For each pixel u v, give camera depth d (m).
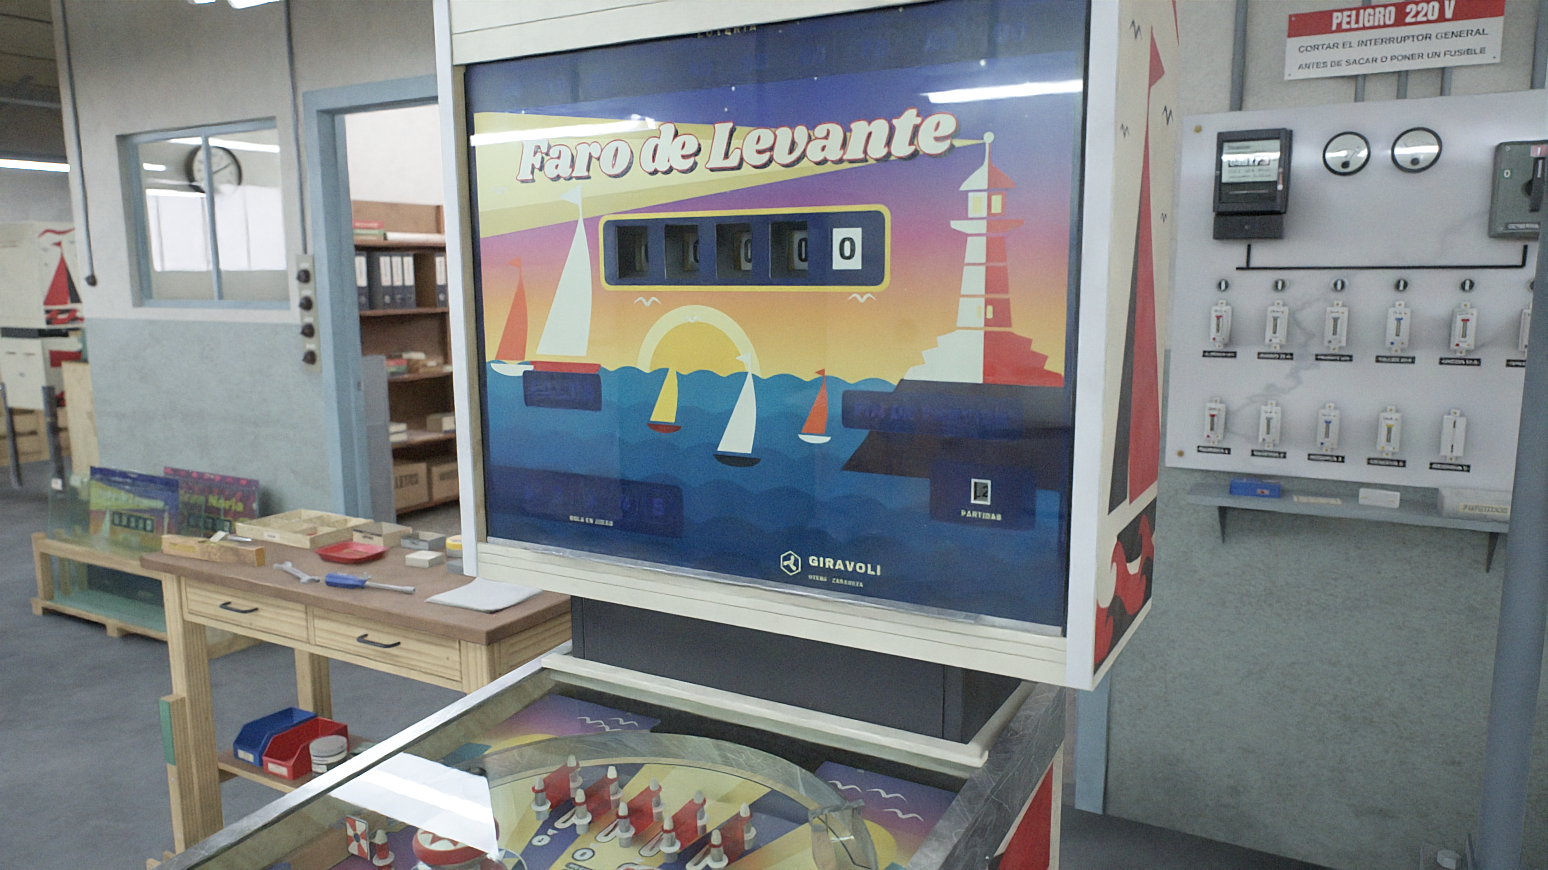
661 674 1.165
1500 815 1.118
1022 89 0.862
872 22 0.917
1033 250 0.876
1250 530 2.586
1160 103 0.959
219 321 4.486
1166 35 0.960
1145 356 0.984
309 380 4.250
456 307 1.186
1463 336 2.233
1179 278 2.546
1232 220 2.408
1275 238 2.374
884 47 0.915
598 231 1.094
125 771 3.146
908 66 0.907
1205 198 2.494
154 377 4.778
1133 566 1.008
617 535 1.138
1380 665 2.486
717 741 1.115
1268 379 2.481
